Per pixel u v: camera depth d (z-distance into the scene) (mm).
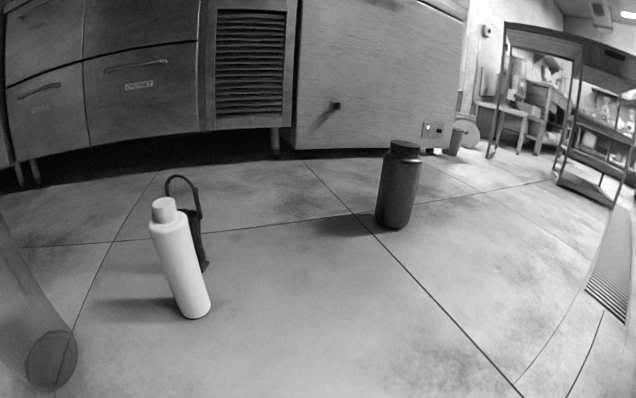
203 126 823
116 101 618
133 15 512
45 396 96
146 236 455
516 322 287
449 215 635
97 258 359
